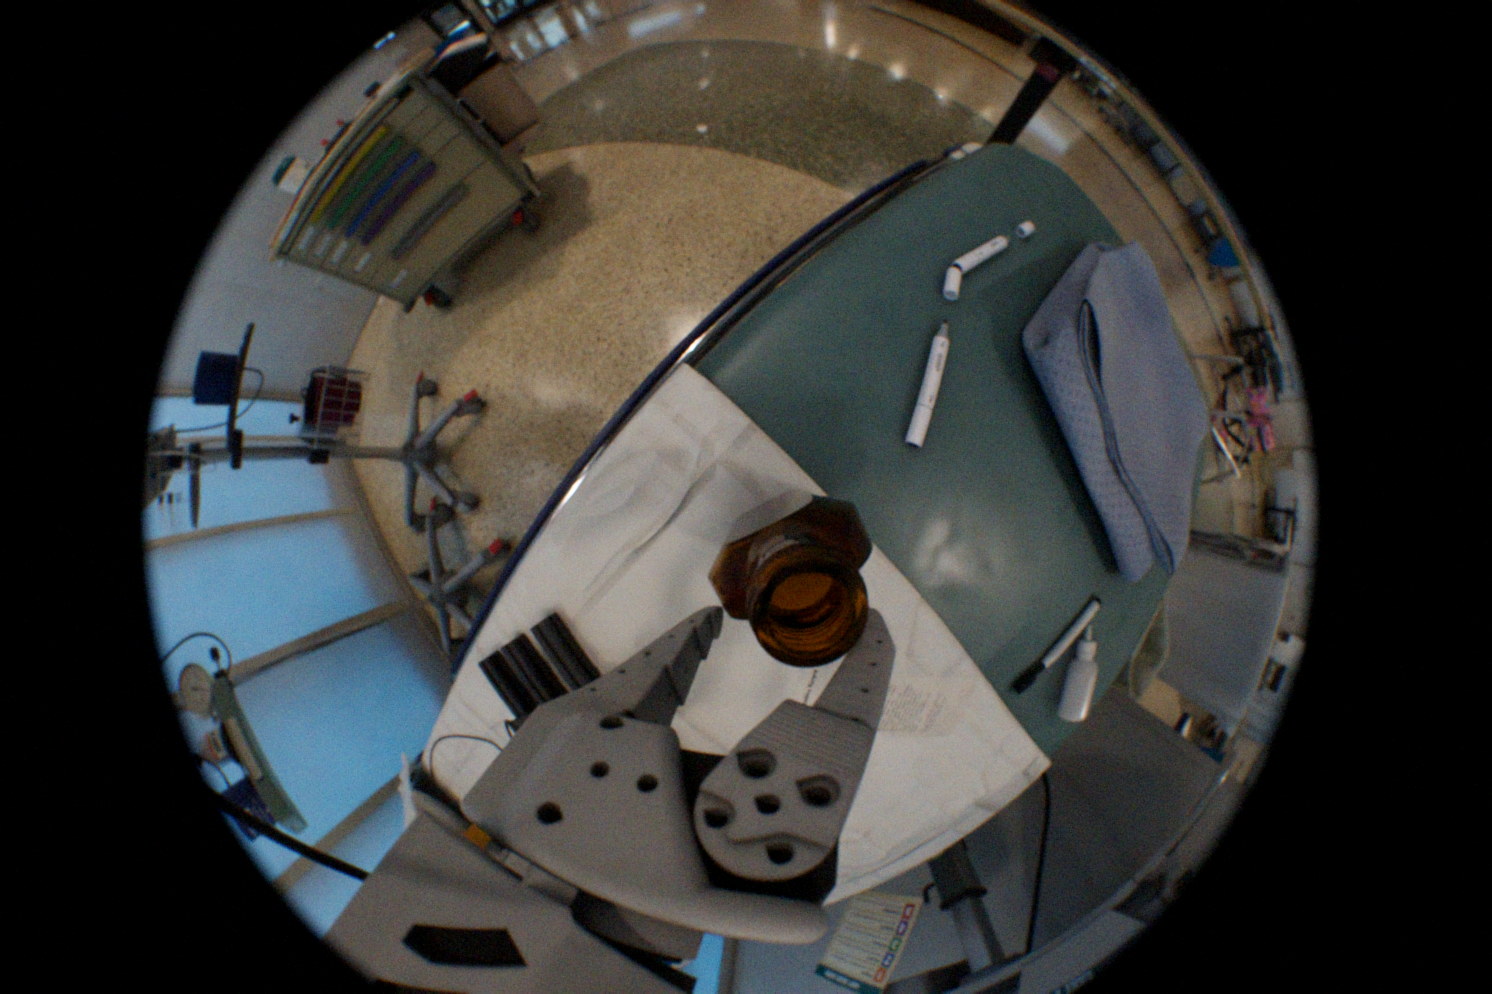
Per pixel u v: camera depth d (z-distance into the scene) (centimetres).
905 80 56.6
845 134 70.1
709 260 82.2
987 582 21.8
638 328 86.2
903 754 23.7
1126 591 19.9
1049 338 15.8
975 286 19.3
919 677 22.7
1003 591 21.7
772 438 22.2
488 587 99.6
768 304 22.1
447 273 89.3
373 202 26.6
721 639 23.7
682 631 9.9
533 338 89.1
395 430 98.6
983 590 21.9
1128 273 11.2
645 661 8.5
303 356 64.9
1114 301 13.0
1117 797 24.0
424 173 31.9
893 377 21.0
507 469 94.2
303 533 61.5
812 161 74.0
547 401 90.7
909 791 24.1
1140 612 19.7
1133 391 15.7
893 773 24.0
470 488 96.4
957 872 34.4
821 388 21.6
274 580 40.0
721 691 24.2
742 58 63.5
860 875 26.3
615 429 36.7
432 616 105.2
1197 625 35.1
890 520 22.0
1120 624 20.3
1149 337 13.4
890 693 23.1
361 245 36.1
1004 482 20.9
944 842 24.6
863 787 24.4
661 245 82.7
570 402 90.1
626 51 63.6
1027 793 53.4
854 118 67.8
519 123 39.1
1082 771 41.7
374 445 101.1
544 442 92.1
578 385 89.4
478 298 89.3
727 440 22.2
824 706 6.3
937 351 19.4
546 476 93.1
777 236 79.6
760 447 22.1
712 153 76.4
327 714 38.7
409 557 103.6
